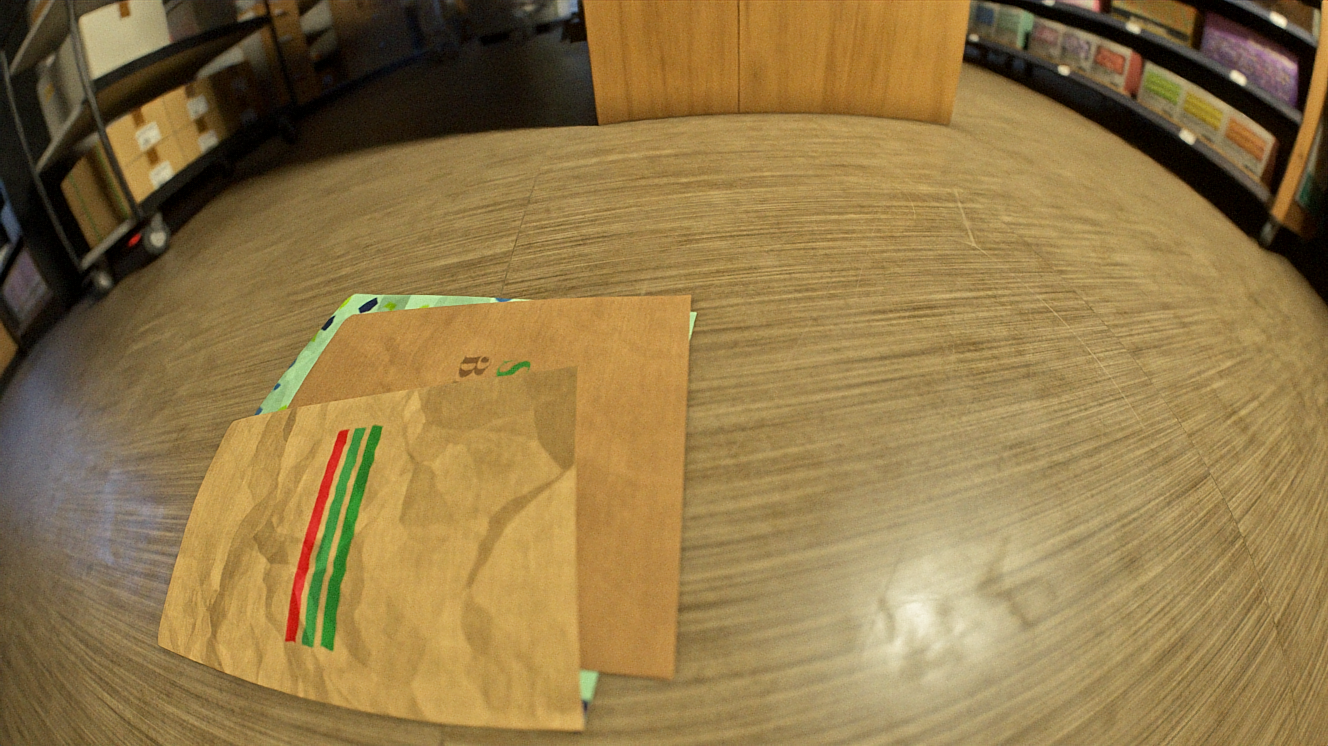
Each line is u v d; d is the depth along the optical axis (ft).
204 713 0.335
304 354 0.892
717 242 1.071
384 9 8.730
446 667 0.457
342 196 1.702
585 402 0.743
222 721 0.339
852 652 0.467
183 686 0.352
